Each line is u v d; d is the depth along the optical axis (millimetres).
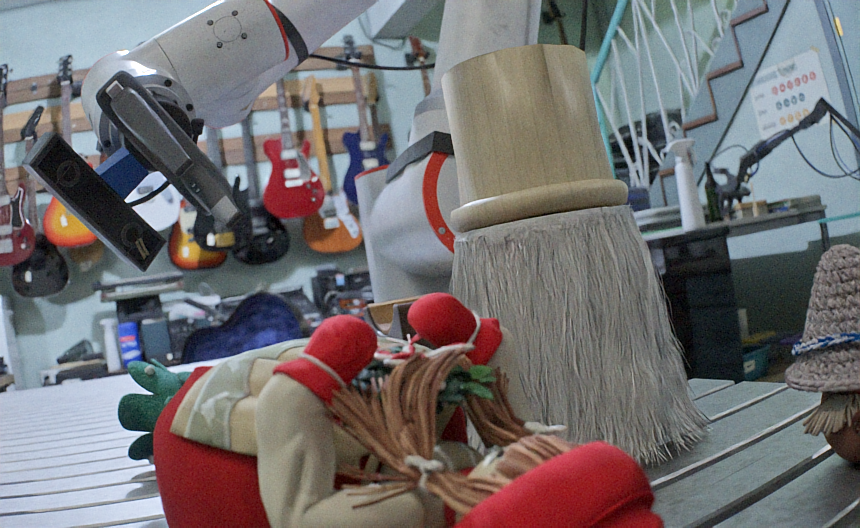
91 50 3474
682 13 4026
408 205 572
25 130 3137
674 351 356
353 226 3807
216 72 561
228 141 3720
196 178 439
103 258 3422
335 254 3913
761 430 323
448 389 205
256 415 187
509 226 338
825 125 2324
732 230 1962
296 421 181
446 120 566
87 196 440
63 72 3133
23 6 3313
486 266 348
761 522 215
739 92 2701
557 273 329
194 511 205
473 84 352
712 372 1605
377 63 4123
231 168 3734
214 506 202
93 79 536
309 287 3838
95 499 396
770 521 213
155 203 3261
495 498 154
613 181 345
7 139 3236
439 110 572
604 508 147
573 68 350
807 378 239
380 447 184
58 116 3362
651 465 316
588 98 356
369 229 706
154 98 430
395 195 613
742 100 2717
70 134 3110
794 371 254
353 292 3077
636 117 4632
